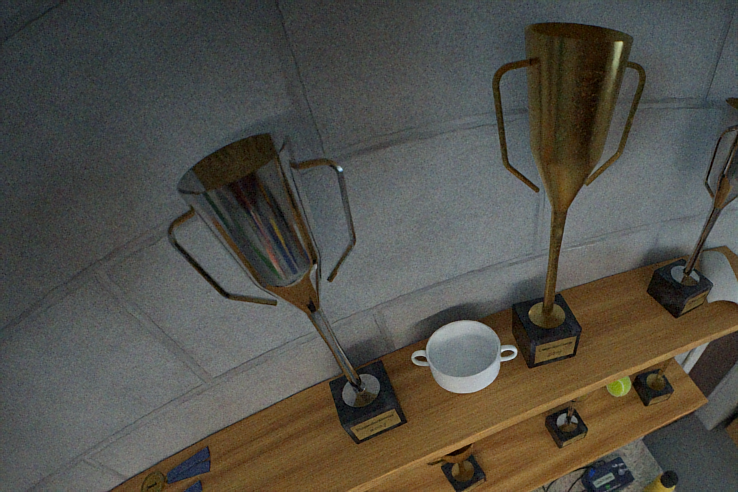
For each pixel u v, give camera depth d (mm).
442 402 528
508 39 258
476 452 913
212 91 193
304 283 276
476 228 445
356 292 444
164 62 156
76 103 137
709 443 2519
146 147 197
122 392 362
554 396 534
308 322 445
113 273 258
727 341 1676
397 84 260
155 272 285
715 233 659
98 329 287
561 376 548
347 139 285
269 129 243
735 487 2386
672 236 618
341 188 246
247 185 182
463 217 422
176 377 396
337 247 379
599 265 611
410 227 402
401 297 487
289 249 240
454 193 388
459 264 485
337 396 464
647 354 569
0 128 108
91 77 131
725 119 335
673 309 594
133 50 136
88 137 162
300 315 429
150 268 279
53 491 392
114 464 435
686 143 441
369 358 556
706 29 290
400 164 331
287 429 508
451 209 405
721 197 422
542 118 255
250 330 407
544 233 500
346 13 192
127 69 143
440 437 505
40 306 228
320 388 537
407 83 263
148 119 181
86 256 229
